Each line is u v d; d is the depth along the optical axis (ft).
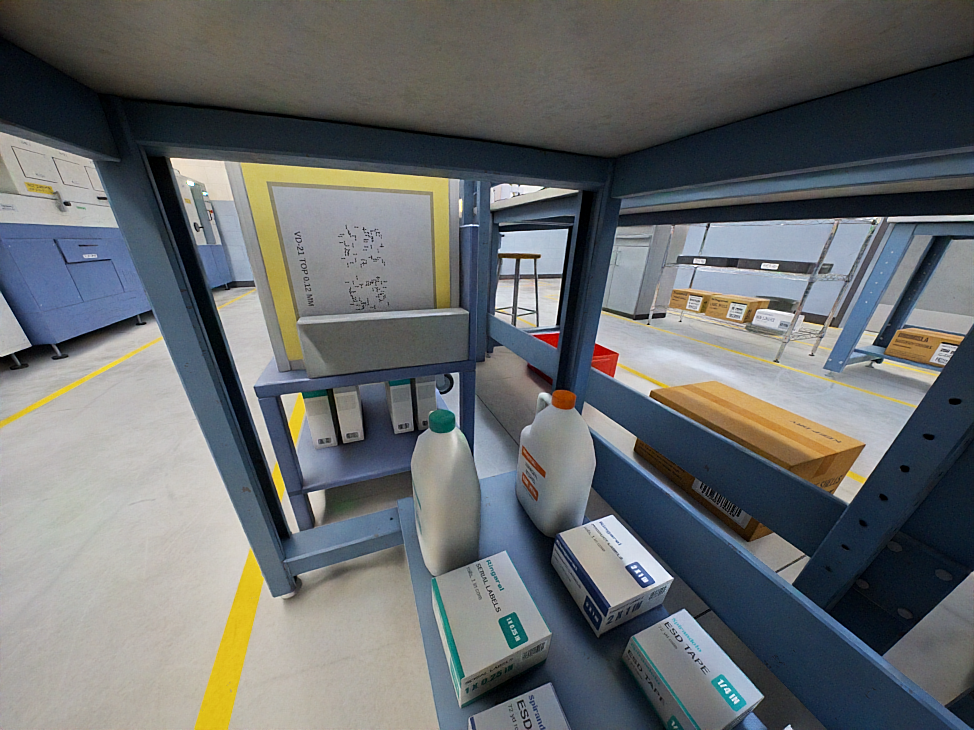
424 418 3.134
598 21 0.623
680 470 3.077
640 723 1.230
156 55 0.748
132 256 1.111
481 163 1.401
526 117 1.123
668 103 0.977
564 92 0.928
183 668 1.729
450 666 1.342
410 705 1.614
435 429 1.577
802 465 2.240
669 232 9.151
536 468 1.962
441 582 1.501
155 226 1.099
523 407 4.587
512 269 20.576
